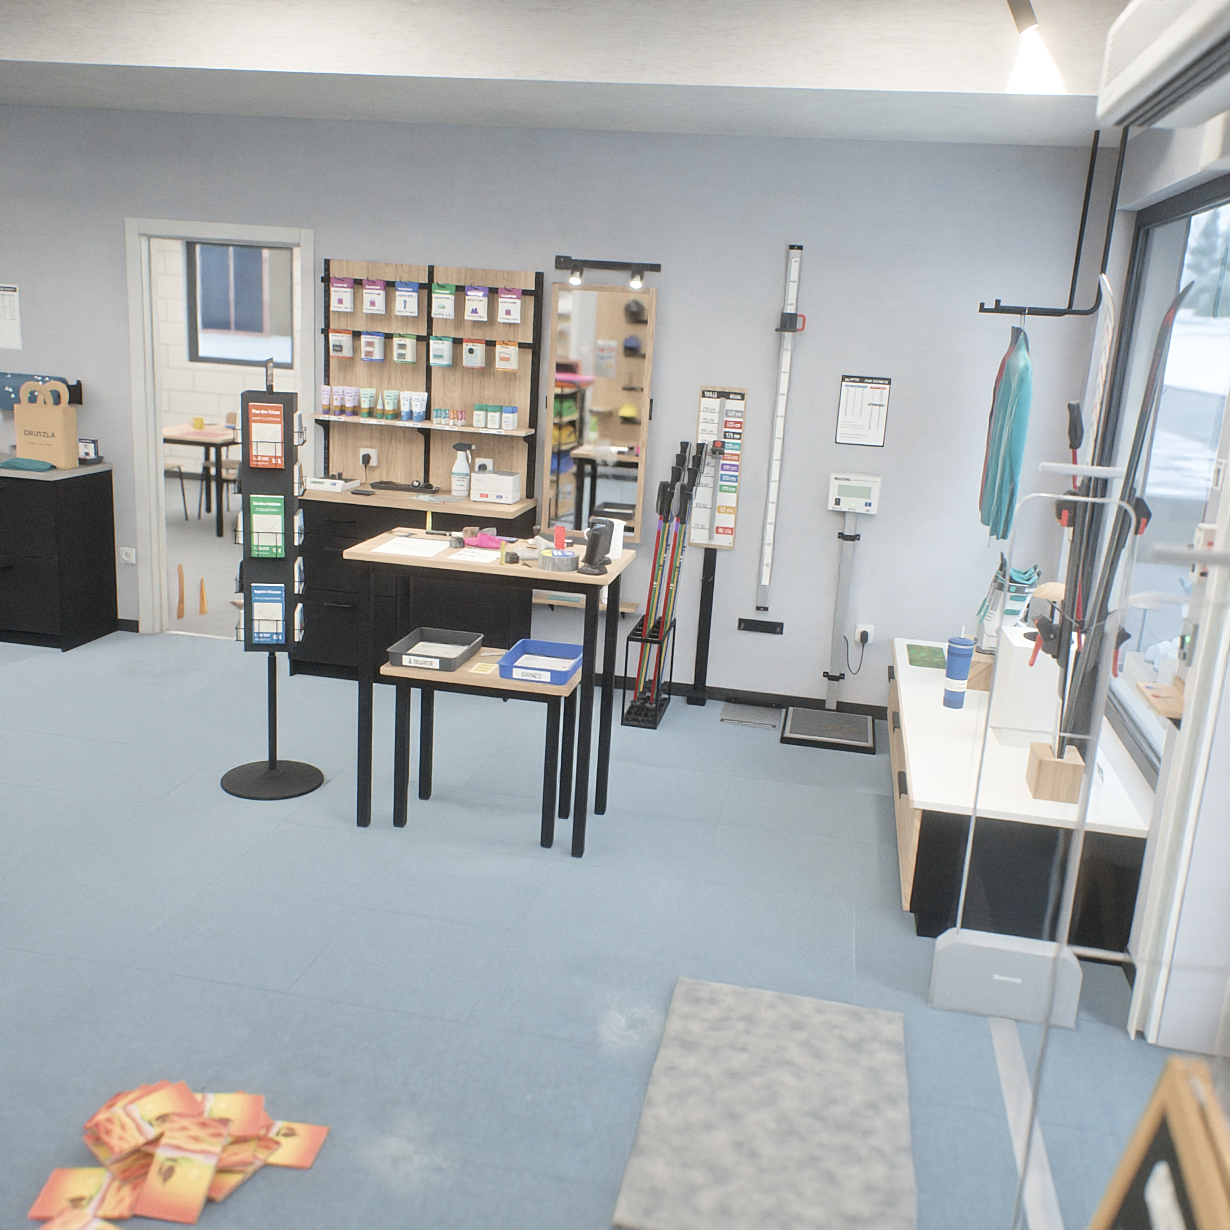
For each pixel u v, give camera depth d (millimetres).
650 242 5528
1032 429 5398
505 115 5217
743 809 4650
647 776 4920
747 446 5652
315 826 4269
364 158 5690
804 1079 3009
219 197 5864
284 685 5770
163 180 5898
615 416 5672
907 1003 3388
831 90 4208
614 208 5525
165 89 5149
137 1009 3138
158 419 6271
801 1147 2763
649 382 5599
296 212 5809
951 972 3346
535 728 5397
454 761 4950
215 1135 2530
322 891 3809
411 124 5613
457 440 5861
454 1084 2914
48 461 5963
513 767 4926
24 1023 3054
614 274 5591
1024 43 4042
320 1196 2531
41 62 4713
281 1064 2950
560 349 5650
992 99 4201
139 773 4635
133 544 6372
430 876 3951
